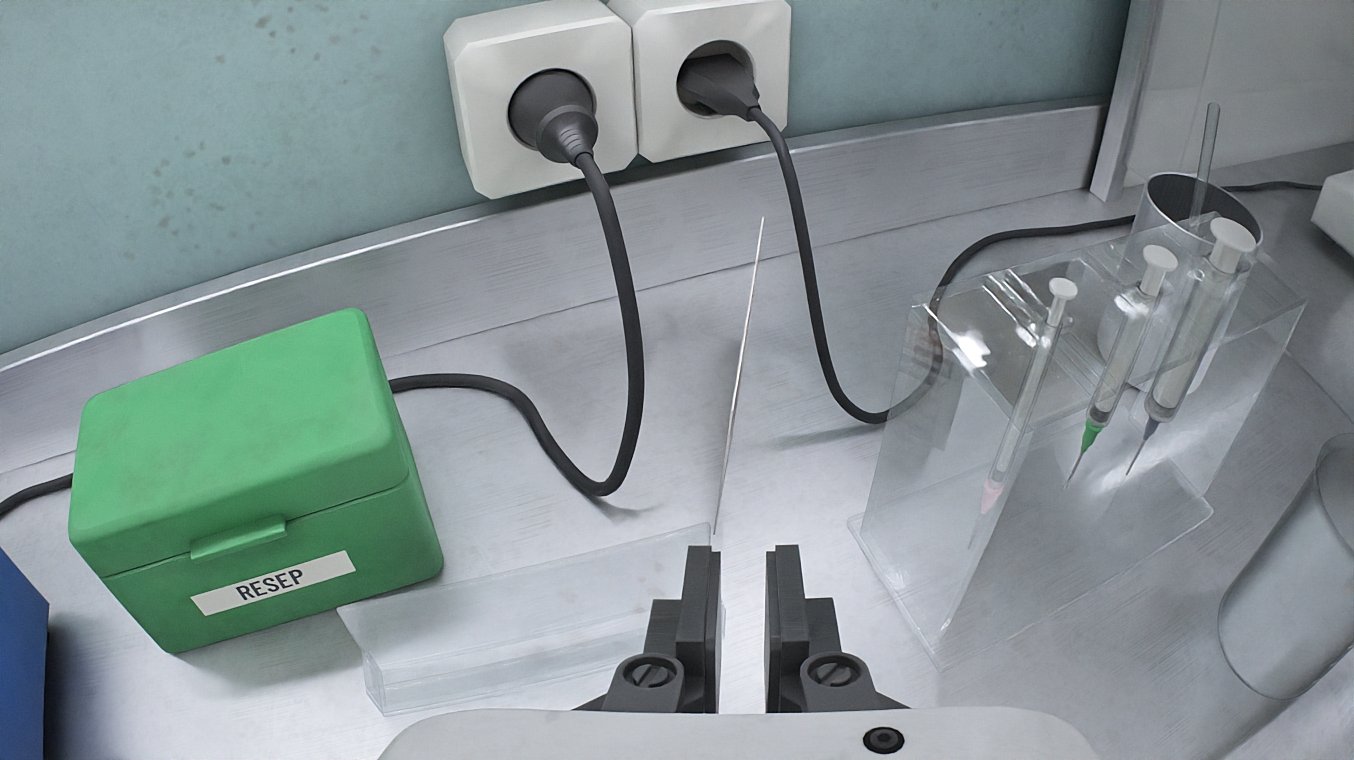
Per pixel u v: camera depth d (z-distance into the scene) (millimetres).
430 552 322
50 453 380
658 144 386
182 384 299
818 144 448
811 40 421
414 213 406
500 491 367
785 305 456
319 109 351
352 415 284
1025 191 529
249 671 296
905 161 475
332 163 371
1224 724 254
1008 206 529
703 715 105
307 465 268
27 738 235
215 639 301
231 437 277
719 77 360
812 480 366
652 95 368
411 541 311
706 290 467
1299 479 342
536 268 434
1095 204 534
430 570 327
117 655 295
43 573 324
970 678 289
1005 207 528
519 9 352
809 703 127
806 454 377
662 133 383
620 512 357
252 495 264
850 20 420
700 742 99
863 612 315
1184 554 319
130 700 280
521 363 428
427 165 392
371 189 388
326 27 327
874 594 321
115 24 281
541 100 338
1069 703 275
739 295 463
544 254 430
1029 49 472
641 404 326
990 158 498
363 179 383
